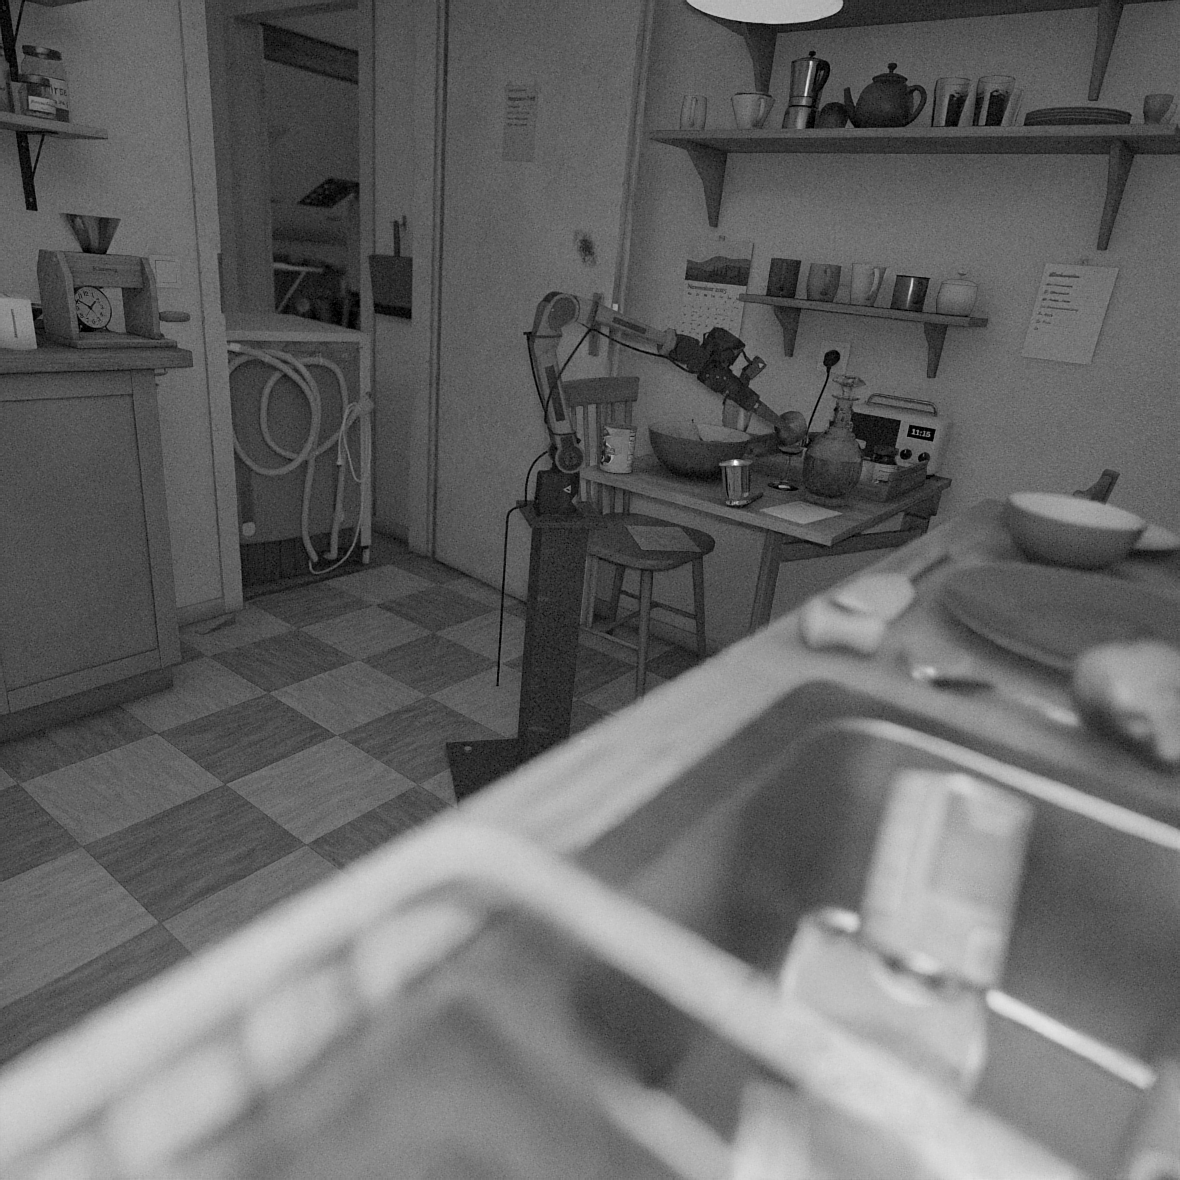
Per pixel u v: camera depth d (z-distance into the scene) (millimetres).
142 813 1808
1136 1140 423
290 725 2183
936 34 2004
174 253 2337
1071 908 515
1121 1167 433
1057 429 2041
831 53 2153
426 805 1922
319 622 2781
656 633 2909
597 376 2622
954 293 1997
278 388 2848
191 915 1555
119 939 1489
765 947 568
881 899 480
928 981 471
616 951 396
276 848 1744
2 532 1820
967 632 740
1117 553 891
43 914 1526
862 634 656
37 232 2072
